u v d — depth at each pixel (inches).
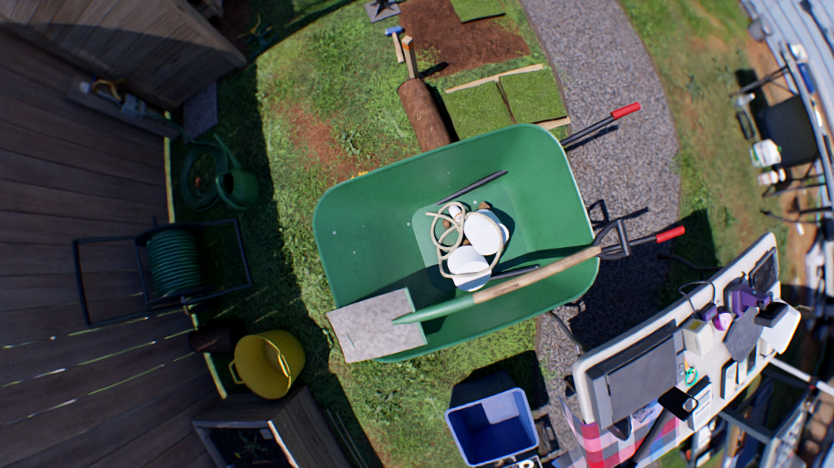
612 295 55.94
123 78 37.00
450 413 46.05
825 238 54.41
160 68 43.37
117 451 17.23
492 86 57.86
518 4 61.71
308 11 60.41
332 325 33.69
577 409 53.95
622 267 56.56
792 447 18.24
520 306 35.82
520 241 43.97
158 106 53.59
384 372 54.98
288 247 56.16
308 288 56.52
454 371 55.14
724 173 57.87
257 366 50.94
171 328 46.50
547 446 53.15
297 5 62.53
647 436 25.28
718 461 49.67
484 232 38.35
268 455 39.49
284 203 58.15
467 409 54.11
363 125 59.08
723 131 57.97
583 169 58.27
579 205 35.05
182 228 43.00
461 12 60.07
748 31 62.75
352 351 33.56
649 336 26.98
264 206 58.04
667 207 57.47
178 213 58.08
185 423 37.38
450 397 54.58
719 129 58.77
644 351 24.62
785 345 20.28
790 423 18.89
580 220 35.43
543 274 32.87
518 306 35.96
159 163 55.35
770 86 67.66
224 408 44.85
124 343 31.52
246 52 61.53
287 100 60.01
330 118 59.51
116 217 38.11
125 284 36.93
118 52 30.26
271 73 60.68
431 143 51.99
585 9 61.79
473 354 55.37
